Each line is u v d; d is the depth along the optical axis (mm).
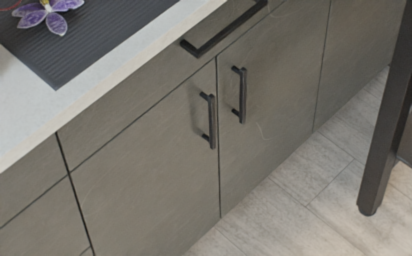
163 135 1351
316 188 1948
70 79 1074
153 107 1271
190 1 1162
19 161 1081
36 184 1144
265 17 1386
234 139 1586
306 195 1936
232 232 1879
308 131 1888
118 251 1479
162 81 1245
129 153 1298
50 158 1133
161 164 1407
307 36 1566
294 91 1679
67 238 1304
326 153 2010
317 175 1971
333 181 1959
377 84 2143
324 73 1750
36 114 1041
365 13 1729
